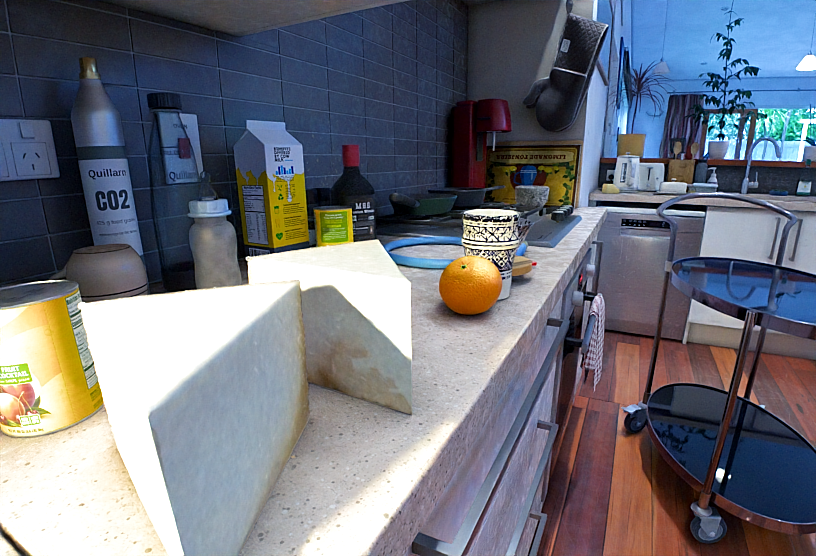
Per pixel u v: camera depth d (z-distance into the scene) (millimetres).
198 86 743
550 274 744
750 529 1269
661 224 2509
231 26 738
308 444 300
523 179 1816
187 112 732
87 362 327
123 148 570
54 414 305
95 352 247
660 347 2606
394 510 243
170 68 692
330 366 365
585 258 1328
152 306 255
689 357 2462
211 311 246
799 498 1149
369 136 1248
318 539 221
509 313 556
